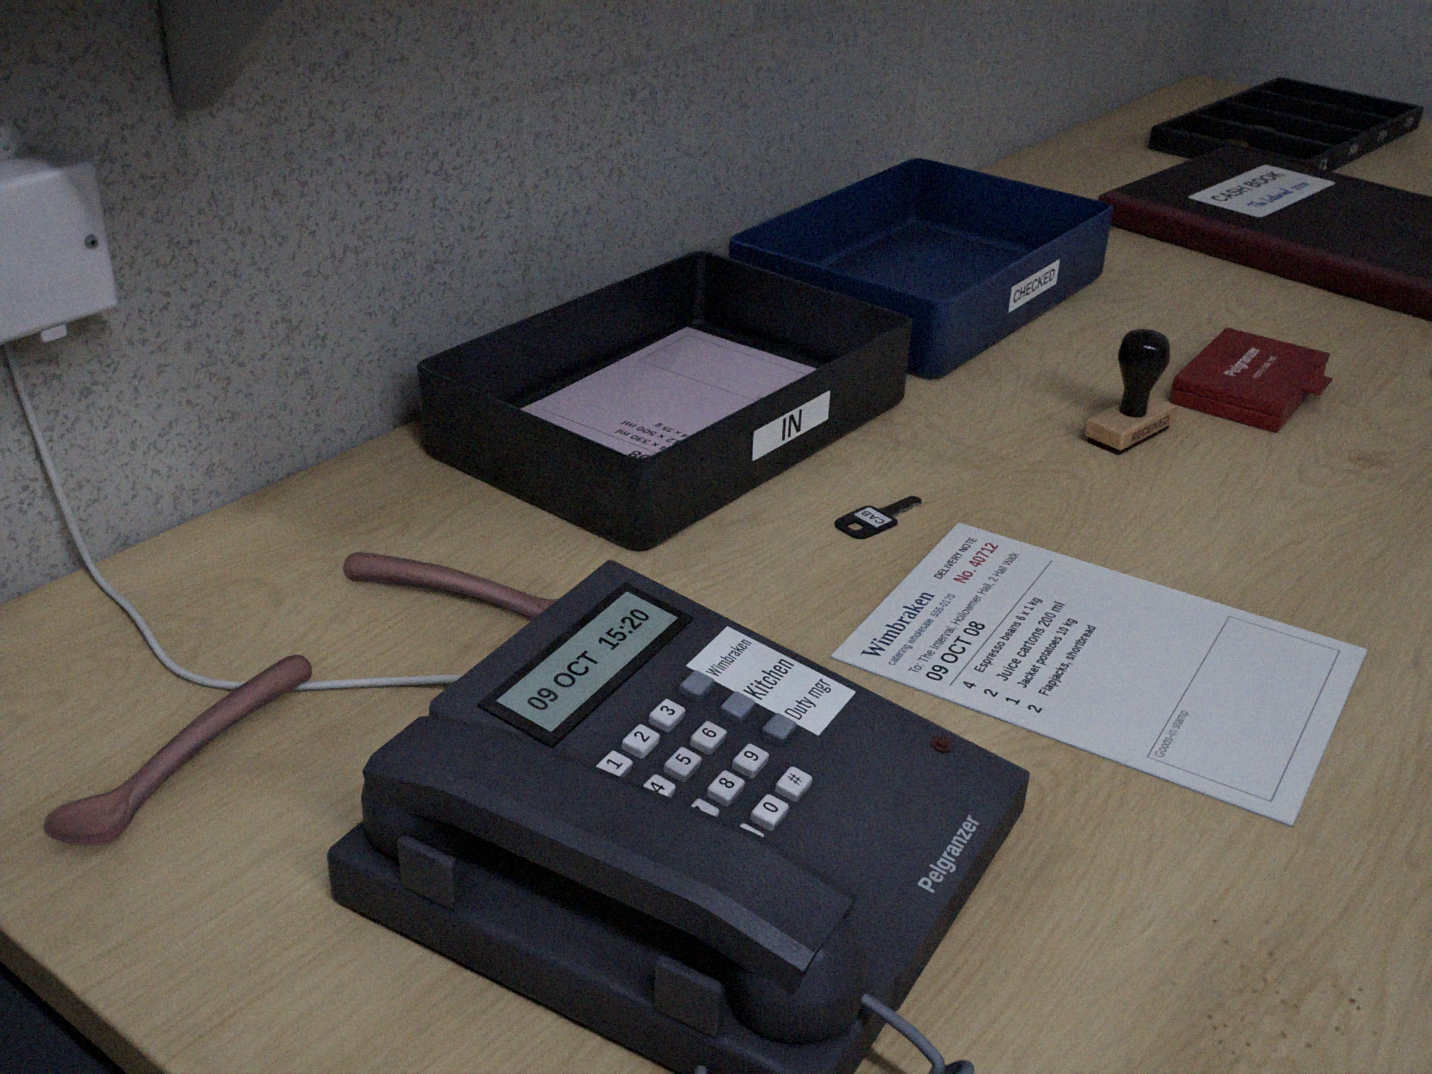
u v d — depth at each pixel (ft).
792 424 2.790
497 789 1.689
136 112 2.310
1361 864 1.979
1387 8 5.169
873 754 1.983
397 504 2.696
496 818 1.674
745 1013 1.588
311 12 2.494
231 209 2.503
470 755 1.740
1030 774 2.114
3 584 2.407
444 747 1.764
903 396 3.090
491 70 2.849
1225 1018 1.752
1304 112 4.970
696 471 2.603
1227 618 2.455
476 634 2.362
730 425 2.635
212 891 1.876
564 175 3.104
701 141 3.419
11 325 2.147
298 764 2.085
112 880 1.887
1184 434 3.025
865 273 3.683
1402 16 5.150
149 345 2.468
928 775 1.968
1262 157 4.394
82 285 2.213
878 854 1.841
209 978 1.757
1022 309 3.412
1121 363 2.917
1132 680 2.302
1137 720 2.218
